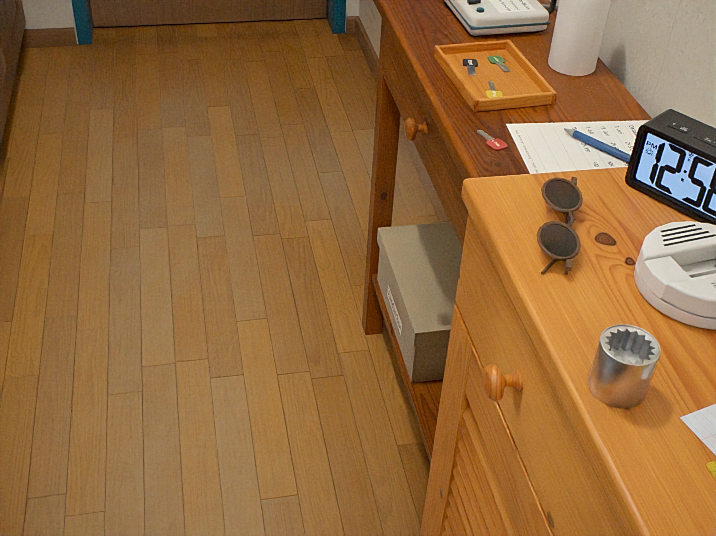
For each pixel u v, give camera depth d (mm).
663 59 1235
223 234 2295
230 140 2645
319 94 2883
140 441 1770
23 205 2351
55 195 2392
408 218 2385
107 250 2224
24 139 2598
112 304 2073
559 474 753
